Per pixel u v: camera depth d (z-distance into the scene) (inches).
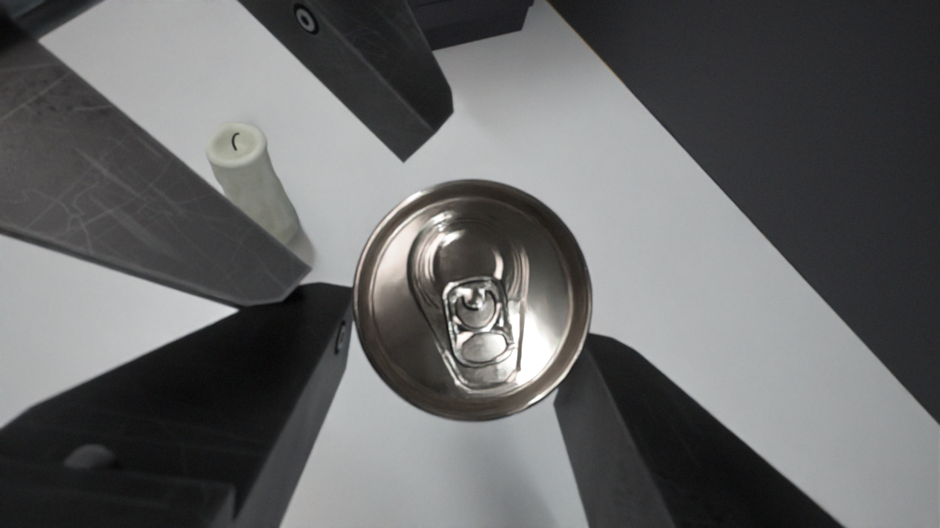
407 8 5.14
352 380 15.54
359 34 4.80
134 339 14.90
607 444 3.77
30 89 3.46
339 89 5.44
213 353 3.30
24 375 13.92
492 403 4.63
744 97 19.79
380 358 4.48
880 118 16.25
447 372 4.56
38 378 13.95
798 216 20.04
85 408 2.62
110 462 2.11
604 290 18.84
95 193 3.56
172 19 21.05
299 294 4.38
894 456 17.90
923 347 18.19
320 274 16.98
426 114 5.05
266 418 2.82
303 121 19.86
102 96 3.66
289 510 13.62
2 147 3.34
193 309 15.63
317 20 4.71
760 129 19.81
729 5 18.74
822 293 20.61
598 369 4.27
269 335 3.65
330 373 4.09
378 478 14.40
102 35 19.95
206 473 2.38
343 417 14.99
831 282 20.08
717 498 3.03
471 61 23.34
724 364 18.34
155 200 3.74
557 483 15.27
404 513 14.11
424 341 4.56
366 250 4.38
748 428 17.33
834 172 18.16
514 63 23.85
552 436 15.91
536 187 20.55
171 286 4.44
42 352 14.27
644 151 22.74
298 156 19.04
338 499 13.96
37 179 3.41
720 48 19.75
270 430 2.74
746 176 21.22
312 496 13.88
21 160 3.38
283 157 18.89
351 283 17.04
